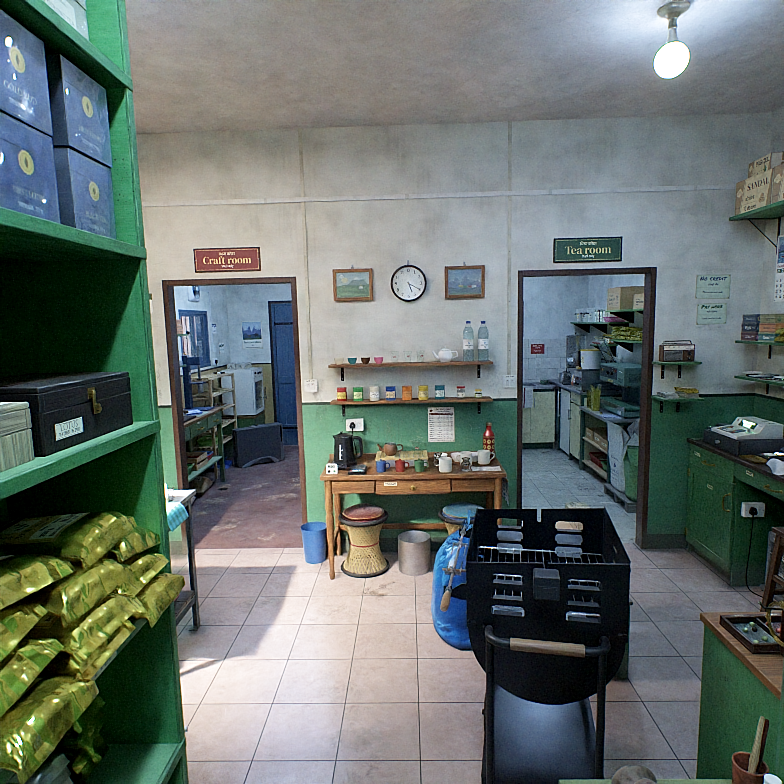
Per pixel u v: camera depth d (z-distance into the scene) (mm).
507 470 4149
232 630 3206
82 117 761
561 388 7270
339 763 2216
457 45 2755
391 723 2431
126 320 892
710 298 3945
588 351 6959
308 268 3987
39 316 895
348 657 2919
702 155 3822
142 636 965
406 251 3955
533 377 7839
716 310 3955
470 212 3909
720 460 3640
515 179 3872
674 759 2195
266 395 7972
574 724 2080
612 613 1683
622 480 5208
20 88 640
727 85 3315
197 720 2479
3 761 540
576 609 1706
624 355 6441
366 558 3861
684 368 4018
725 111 3738
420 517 4213
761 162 3527
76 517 799
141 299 887
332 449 4159
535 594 1651
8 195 619
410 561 3830
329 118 3689
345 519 3855
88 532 753
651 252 3916
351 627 3207
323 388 4100
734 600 3405
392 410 4109
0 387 671
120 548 819
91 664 704
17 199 633
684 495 4142
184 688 2701
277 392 7963
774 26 2647
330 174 3897
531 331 7762
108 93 847
